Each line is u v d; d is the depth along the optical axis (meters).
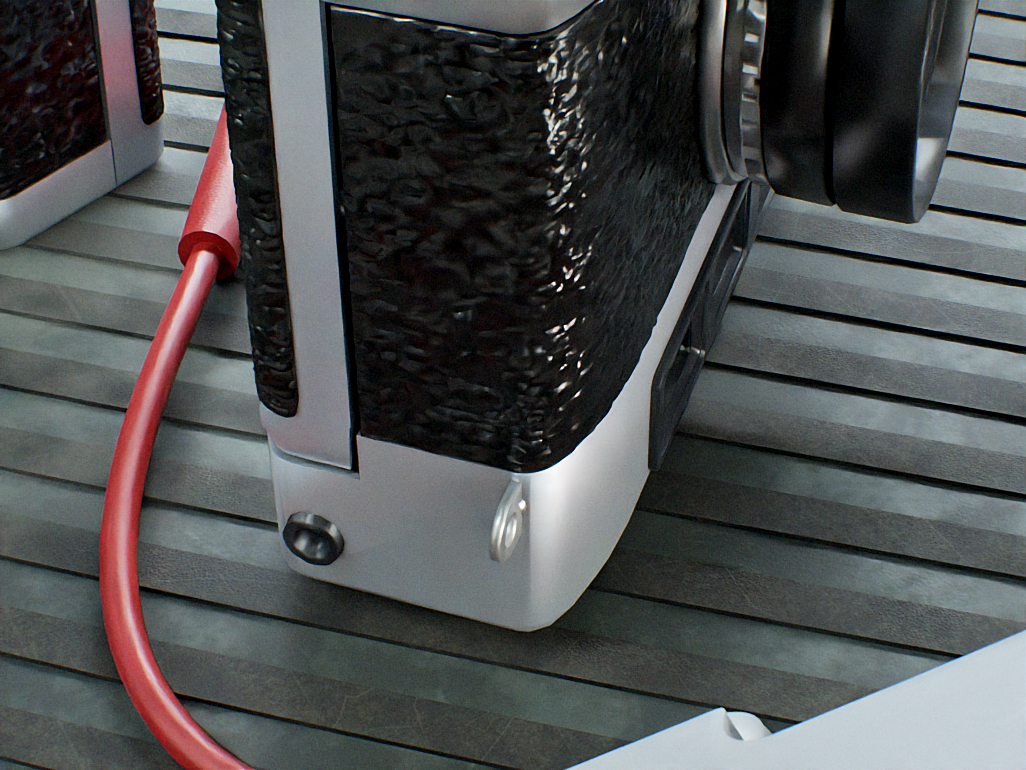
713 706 0.194
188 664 0.198
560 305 0.171
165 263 0.243
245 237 0.175
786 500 0.214
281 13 0.159
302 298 0.177
